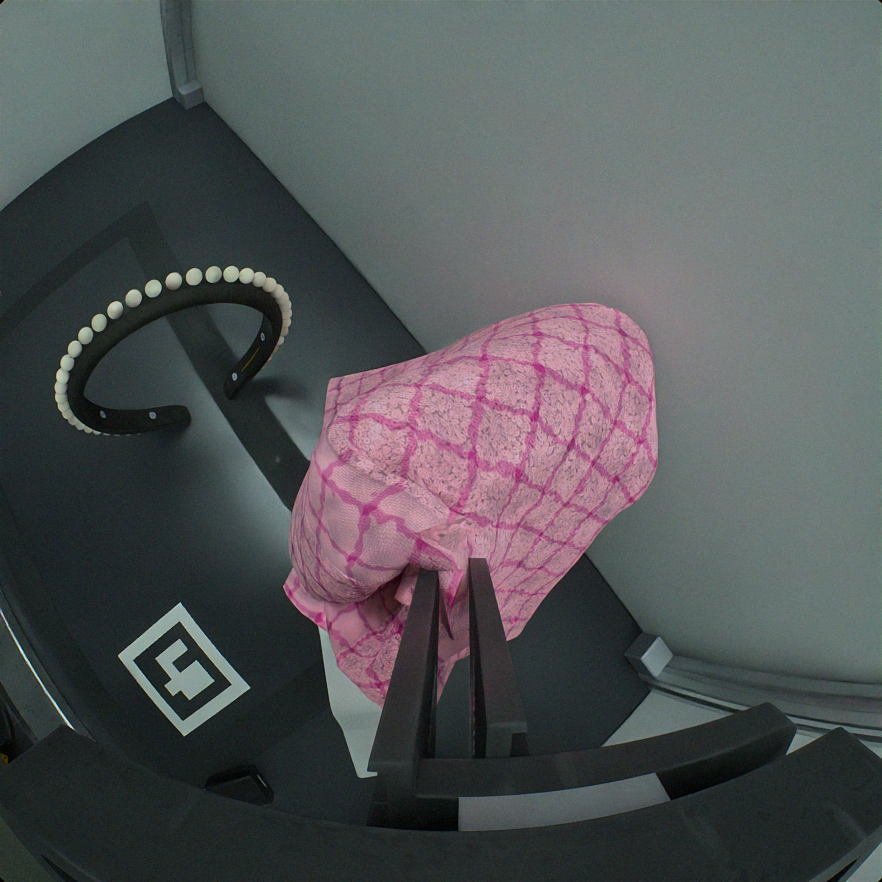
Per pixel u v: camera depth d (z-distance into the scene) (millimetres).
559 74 109
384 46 149
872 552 108
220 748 231
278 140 295
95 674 216
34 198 272
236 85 277
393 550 106
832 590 136
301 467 297
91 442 258
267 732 245
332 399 288
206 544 268
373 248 300
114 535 249
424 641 65
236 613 263
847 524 117
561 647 312
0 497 219
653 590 280
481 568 105
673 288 140
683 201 113
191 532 267
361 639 170
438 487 122
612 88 100
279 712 251
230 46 234
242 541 276
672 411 178
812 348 103
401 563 112
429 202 218
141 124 326
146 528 258
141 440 270
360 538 112
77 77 204
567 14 86
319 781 243
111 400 269
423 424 121
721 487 176
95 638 225
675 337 153
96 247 287
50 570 225
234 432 291
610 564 312
